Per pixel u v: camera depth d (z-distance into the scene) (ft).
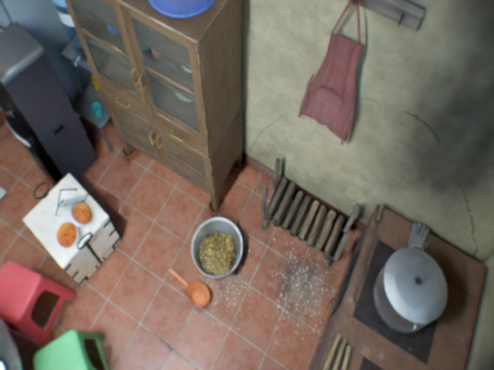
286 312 9.792
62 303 9.372
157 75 7.696
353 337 7.833
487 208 7.720
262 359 9.345
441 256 8.548
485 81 5.986
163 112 8.530
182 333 9.546
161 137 9.430
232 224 10.265
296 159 10.055
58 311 9.293
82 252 9.220
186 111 8.044
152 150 10.284
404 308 7.240
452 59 6.028
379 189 9.098
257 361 9.325
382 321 7.969
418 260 7.578
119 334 9.508
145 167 11.367
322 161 9.530
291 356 9.385
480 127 6.571
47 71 8.645
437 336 7.873
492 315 7.488
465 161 7.220
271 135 9.923
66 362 7.857
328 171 9.676
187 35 6.290
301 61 7.697
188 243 10.467
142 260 10.256
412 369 7.617
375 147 8.229
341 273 10.222
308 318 9.747
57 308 9.239
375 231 8.751
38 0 9.198
